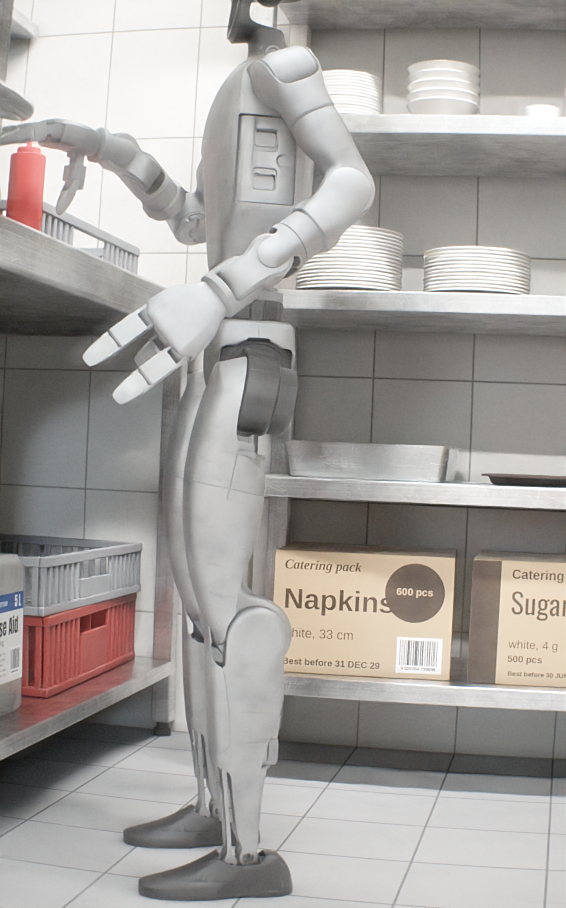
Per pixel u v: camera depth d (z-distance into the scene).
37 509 2.787
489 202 2.613
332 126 1.648
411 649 2.314
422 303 2.274
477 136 2.281
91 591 2.391
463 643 2.604
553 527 2.574
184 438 1.875
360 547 2.492
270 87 1.655
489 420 2.604
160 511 2.668
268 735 1.668
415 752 2.606
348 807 2.160
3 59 1.586
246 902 1.648
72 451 2.774
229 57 2.726
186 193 2.054
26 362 2.799
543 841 1.966
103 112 2.779
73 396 2.776
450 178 2.629
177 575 1.891
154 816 2.047
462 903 1.666
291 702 2.670
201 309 1.558
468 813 2.136
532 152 2.373
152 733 2.685
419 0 2.465
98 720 2.751
